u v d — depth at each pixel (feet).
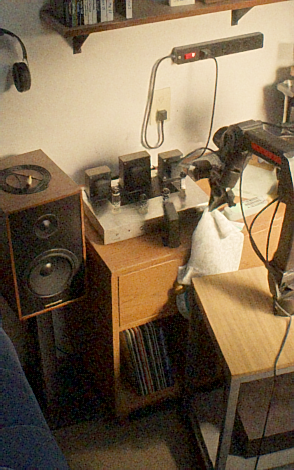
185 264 5.965
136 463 6.188
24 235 5.589
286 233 5.106
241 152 5.694
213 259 5.935
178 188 6.498
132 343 6.239
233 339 5.157
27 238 5.614
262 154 5.272
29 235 5.614
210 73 7.165
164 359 6.496
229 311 5.476
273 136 5.315
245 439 5.620
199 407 6.327
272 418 5.730
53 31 6.308
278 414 5.769
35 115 6.524
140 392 6.585
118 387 6.247
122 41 6.625
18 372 5.376
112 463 6.199
